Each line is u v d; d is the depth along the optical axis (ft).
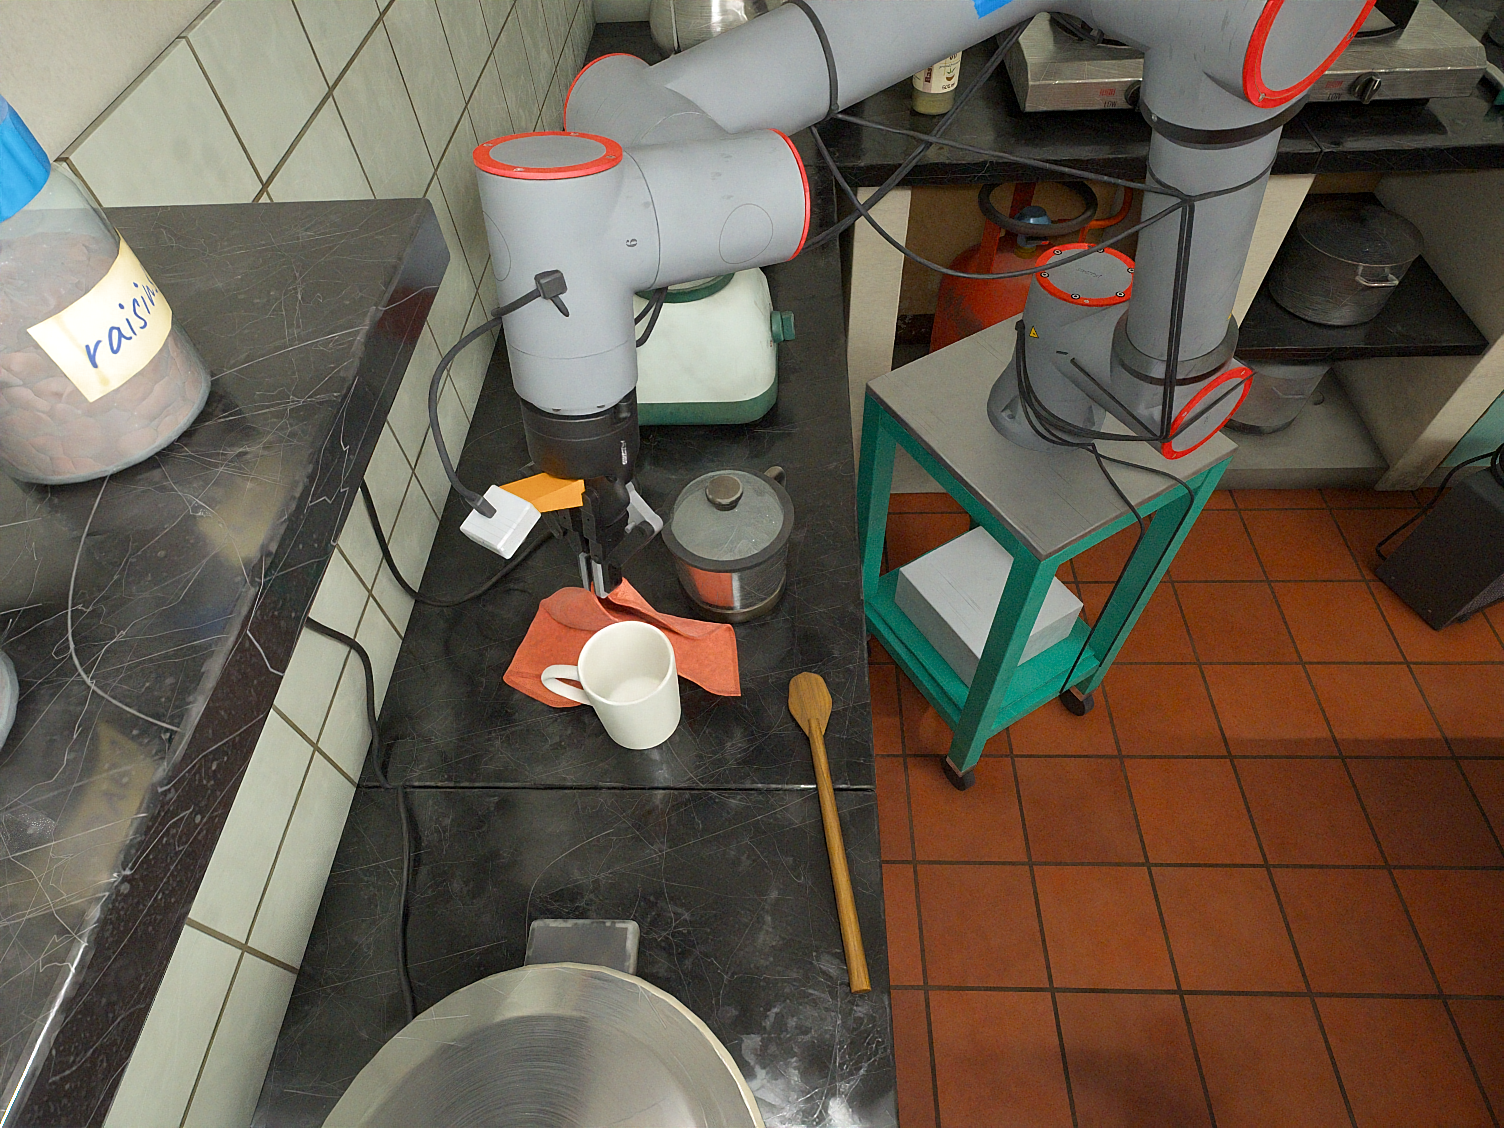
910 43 1.945
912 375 3.880
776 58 1.843
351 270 1.060
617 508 1.902
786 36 1.848
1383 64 4.219
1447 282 5.650
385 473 2.623
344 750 2.372
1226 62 1.814
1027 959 4.552
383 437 2.612
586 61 5.225
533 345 1.617
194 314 1.020
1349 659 5.536
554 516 2.069
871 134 4.533
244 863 1.936
